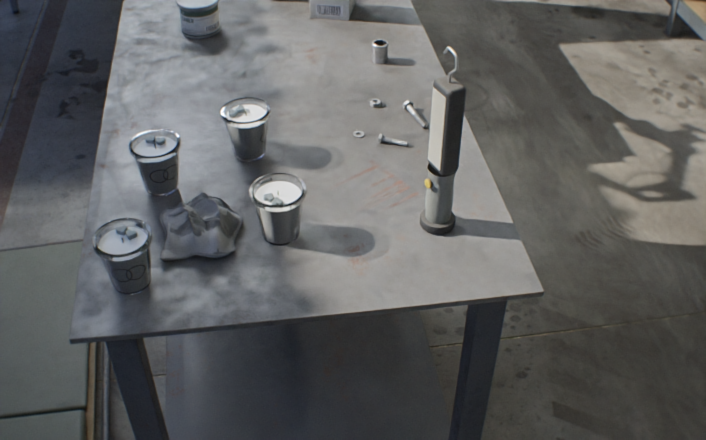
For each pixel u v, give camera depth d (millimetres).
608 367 2217
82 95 3292
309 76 1759
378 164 1517
